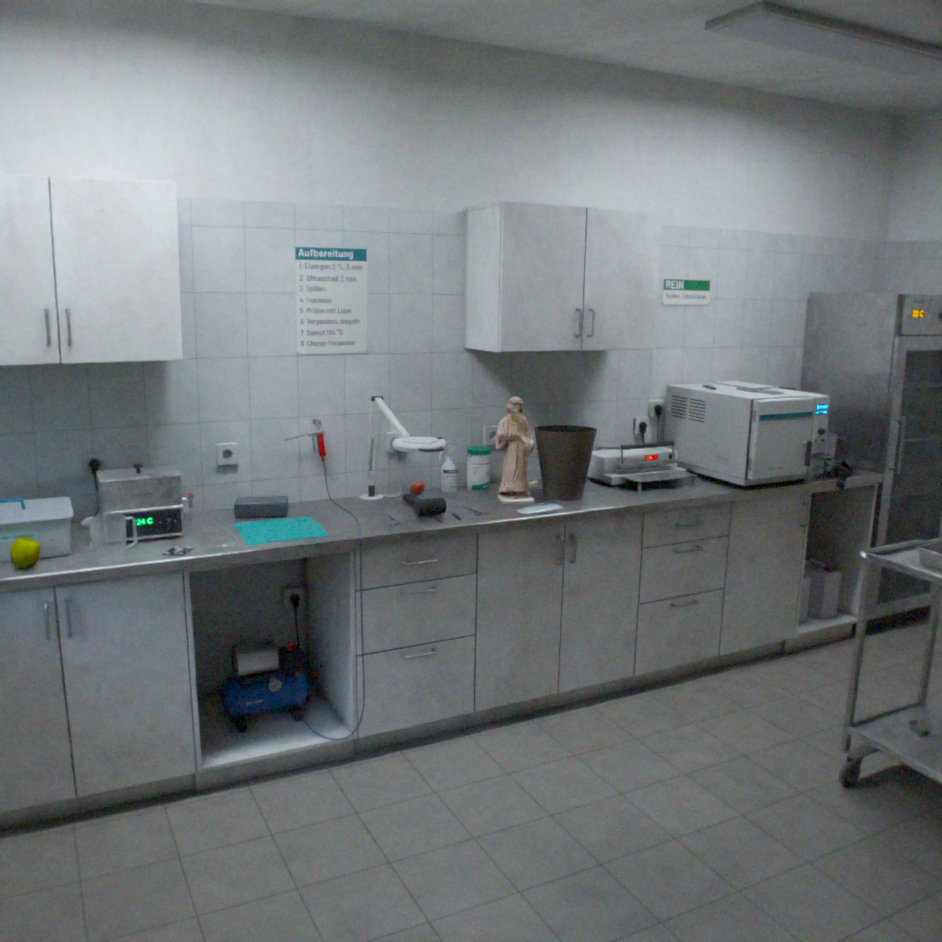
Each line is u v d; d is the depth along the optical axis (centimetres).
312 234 344.7
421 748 341.9
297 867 268.5
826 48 338.6
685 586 389.6
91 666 278.8
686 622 394.3
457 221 371.4
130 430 327.9
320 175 341.5
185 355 331.7
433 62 352.9
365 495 368.7
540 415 409.1
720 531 392.9
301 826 289.7
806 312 474.2
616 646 378.0
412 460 383.7
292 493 361.8
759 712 373.7
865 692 392.6
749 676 409.5
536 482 396.6
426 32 346.2
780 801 306.7
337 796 307.8
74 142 300.1
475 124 366.4
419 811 299.7
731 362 456.2
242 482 351.4
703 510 385.6
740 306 451.7
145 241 286.6
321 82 334.4
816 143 454.6
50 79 292.6
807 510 411.7
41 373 310.0
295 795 307.8
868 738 304.9
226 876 263.2
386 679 329.4
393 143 352.2
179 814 294.4
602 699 385.4
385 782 317.4
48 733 276.5
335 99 338.2
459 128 363.6
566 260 360.6
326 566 339.2
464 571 335.7
